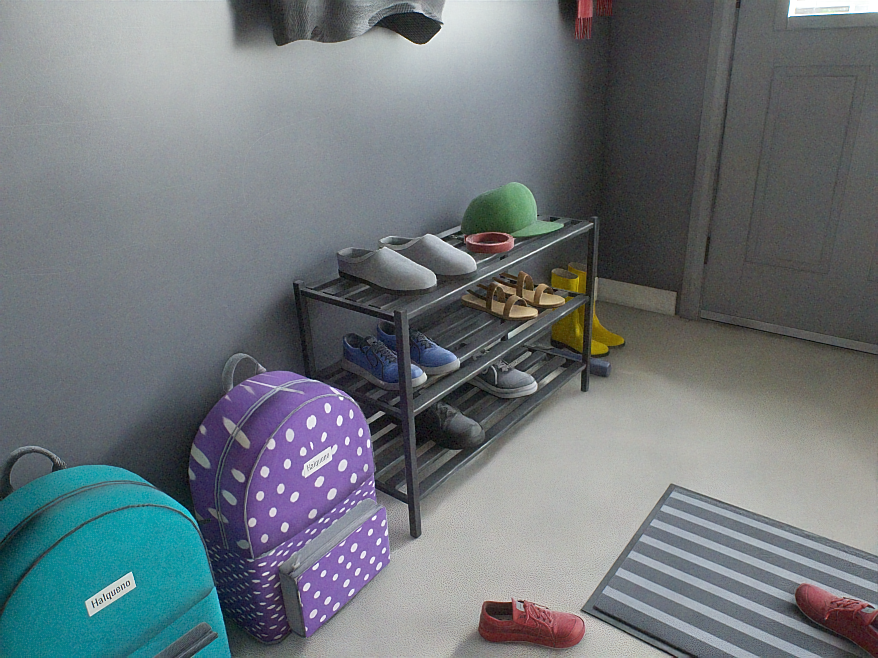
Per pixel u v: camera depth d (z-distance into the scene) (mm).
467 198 1757
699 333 2208
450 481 1532
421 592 1229
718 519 1363
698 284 2253
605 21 2122
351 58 1344
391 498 1484
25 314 973
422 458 1464
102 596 843
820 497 1426
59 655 818
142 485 929
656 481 1499
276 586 1092
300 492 1085
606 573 1253
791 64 1882
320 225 1378
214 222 1183
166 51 1048
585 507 1428
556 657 1089
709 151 2082
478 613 1179
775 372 1941
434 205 1656
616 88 2215
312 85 1283
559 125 2043
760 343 2120
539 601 1198
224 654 976
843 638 1089
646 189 2268
